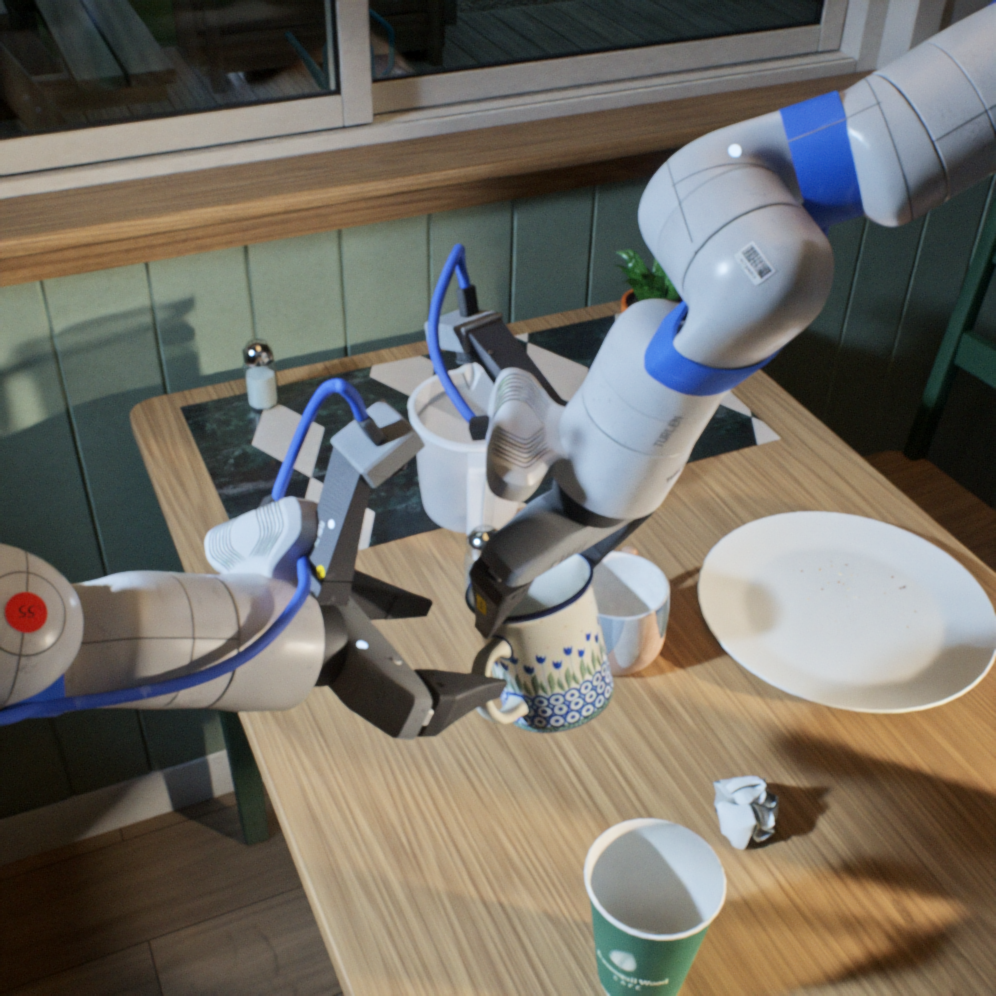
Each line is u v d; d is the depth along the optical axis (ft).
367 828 3.114
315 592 2.194
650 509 2.314
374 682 2.216
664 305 2.145
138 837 6.036
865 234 5.890
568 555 2.411
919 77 1.828
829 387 6.420
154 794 6.049
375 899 2.951
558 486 2.385
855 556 3.957
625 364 2.085
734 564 3.887
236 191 4.394
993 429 7.205
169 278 4.553
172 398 4.661
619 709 3.449
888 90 1.840
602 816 3.156
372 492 4.214
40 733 5.535
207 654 2.014
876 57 5.543
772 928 2.907
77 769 5.753
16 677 1.738
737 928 2.905
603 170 5.062
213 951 5.555
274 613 2.112
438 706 2.238
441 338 2.486
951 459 7.202
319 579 2.183
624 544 4.022
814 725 3.414
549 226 5.116
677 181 1.920
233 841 6.027
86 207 4.267
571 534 2.357
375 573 3.887
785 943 2.876
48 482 4.830
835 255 5.884
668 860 2.752
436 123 4.840
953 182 1.866
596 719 3.418
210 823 6.110
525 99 5.031
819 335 6.151
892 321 6.317
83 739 5.663
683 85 5.210
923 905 2.964
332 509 2.145
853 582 3.857
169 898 5.768
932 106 1.812
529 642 2.594
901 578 3.876
